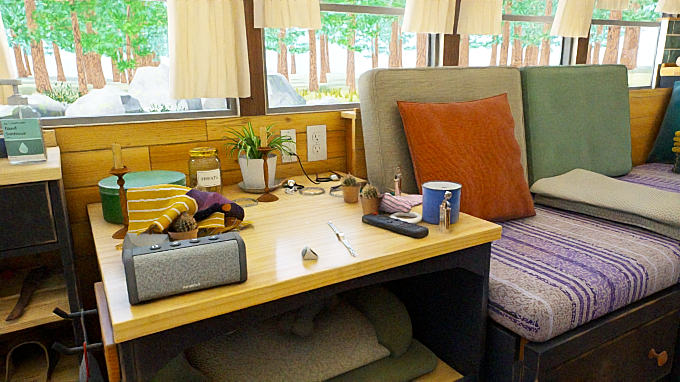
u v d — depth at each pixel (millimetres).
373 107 1376
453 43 1714
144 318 639
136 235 864
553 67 1758
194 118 1303
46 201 894
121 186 940
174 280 677
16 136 883
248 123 1333
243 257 715
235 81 1303
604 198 1424
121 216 1030
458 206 994
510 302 1014
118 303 676
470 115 1396
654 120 2343
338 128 1542
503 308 1031
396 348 1098
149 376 682
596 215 1457
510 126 1450
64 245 925
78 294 968
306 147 1496
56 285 1076
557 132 1754
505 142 1410
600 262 1144
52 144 1130
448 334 1150
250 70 1351
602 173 1910
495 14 1736
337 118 1532
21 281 1102
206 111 1333
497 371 1077
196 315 676
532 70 1697
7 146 886
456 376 1123
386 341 1101
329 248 871
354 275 809
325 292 812
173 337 688
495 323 1079
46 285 1077
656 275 1162
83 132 1172
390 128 1381
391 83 1380
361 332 1148
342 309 1261
